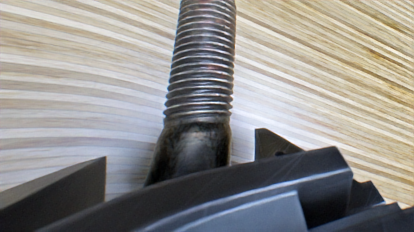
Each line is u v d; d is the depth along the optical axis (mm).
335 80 233
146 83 173
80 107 160
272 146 89
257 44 211
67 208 74
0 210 60
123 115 165
